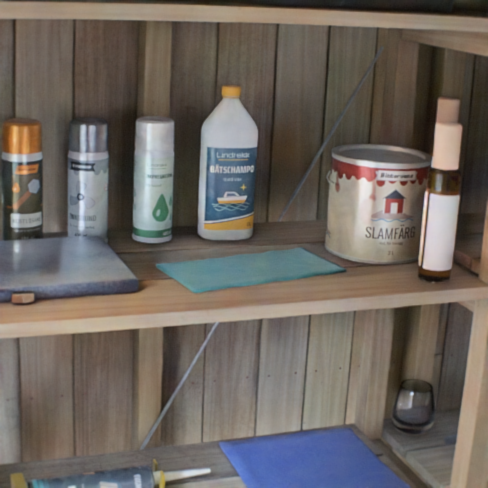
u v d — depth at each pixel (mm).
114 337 1758
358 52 1769
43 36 1568
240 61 1699
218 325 1827
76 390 1761
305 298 1353
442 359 2036
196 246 1572
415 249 1547
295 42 1722
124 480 1585
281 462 1747
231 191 1589
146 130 1532
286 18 1217
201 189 1602
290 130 1766
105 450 1815
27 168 1475
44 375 1732
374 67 1795
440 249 1428
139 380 1747
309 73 1748
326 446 1814
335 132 1797
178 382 1831
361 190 1504
